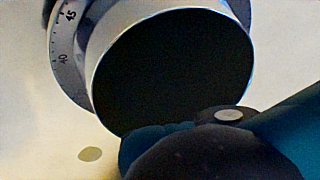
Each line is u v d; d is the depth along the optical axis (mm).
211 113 87
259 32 209
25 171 222
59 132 213
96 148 225
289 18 209
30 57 186
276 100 238
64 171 229
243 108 87
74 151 222
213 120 84
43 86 196
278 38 214
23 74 190
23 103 199
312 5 208
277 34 212
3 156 213
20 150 213
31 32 180
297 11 207
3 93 193
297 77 232
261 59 219
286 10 205
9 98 195
